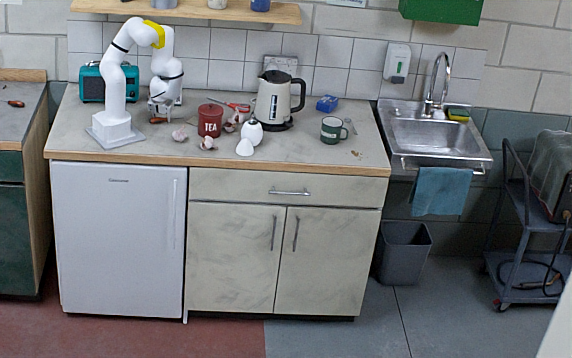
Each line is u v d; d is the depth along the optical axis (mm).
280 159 3119
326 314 3563
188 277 3394
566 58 3573
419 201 3361
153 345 3433
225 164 3086
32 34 3360
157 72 3053
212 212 3210
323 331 3622
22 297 3553
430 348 3590
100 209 3175
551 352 1077
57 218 3188
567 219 3467
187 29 3386
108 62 3037
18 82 3450
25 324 3441
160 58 3016
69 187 3107
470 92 3639
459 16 3289
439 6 3259
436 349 3588
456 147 3661
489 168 3377
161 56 3012
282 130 3301
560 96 3686
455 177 3314
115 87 2989
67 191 3117
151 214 3204
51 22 3331
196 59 3469
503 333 3717
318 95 3605
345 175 3149
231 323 3606
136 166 3077
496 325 3762
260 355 3454
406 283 3948
